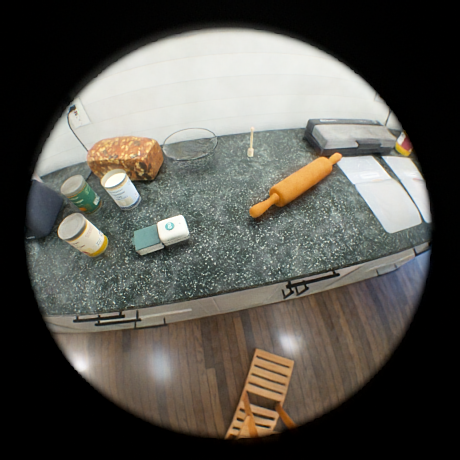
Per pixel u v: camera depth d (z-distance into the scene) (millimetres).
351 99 672
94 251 456
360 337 1111
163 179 623
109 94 519
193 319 1220
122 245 494
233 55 501
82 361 1053
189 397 979
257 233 503
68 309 402
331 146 624
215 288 429
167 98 583
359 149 654
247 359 1088
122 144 544
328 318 1192
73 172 675
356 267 769
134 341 1146
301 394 966
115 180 500
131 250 485
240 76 563
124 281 441
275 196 508
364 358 1037
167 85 546
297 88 622
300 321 1193
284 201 503
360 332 1128
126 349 1118
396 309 1179
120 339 1150
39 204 473
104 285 436
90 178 647
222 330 1181
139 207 562
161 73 509
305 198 563
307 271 444
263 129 758
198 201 567
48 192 513
